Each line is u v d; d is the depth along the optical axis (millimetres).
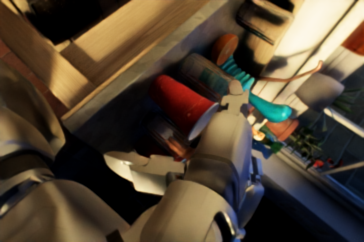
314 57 530
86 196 271
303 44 556
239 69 525
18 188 259
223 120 187
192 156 163
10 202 263
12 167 272
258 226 1593
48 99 1265
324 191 1286
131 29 421
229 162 151
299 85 628
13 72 479
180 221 123
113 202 3404
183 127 349
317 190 1300
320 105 656
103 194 3147
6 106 437
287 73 660
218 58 456
